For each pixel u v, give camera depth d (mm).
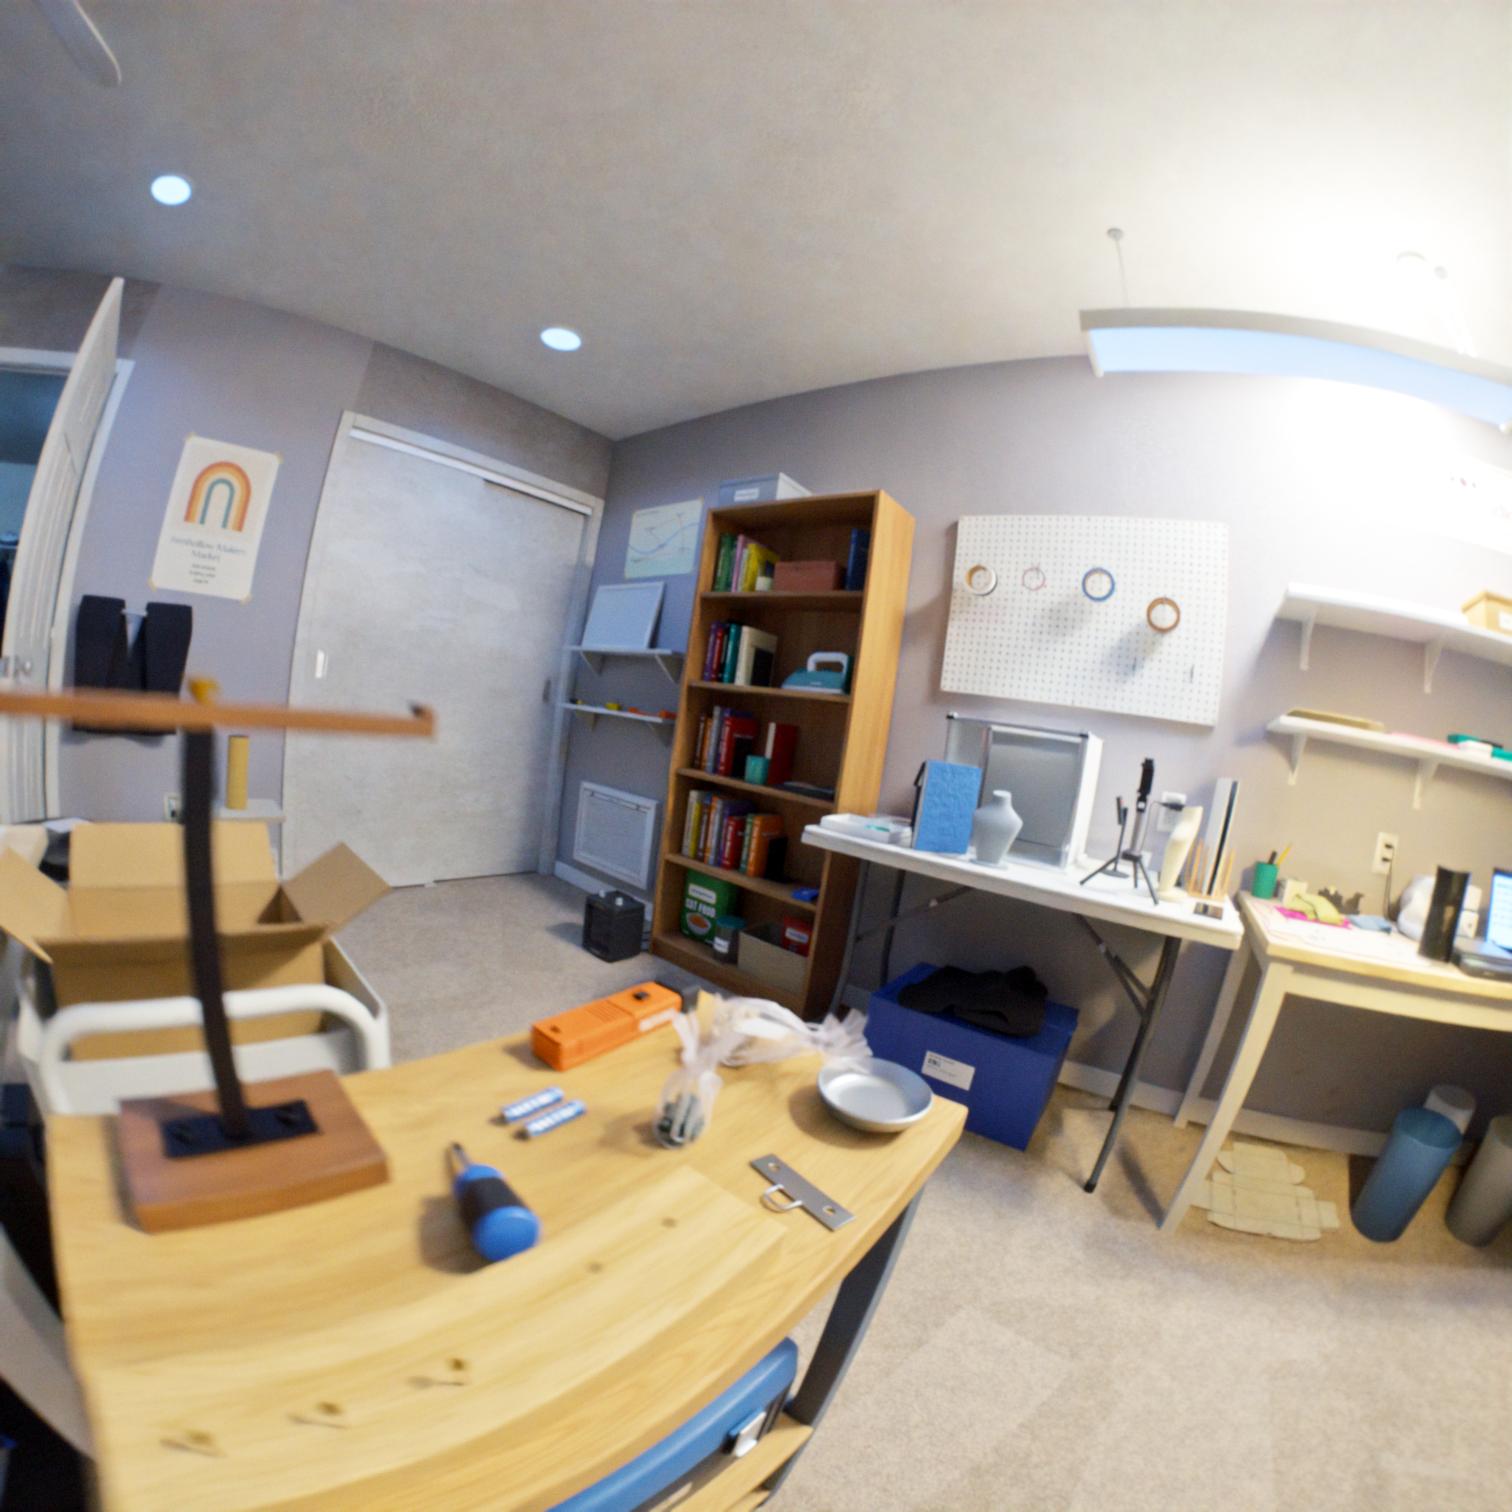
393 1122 285
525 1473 105
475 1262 206
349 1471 69
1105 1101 1587
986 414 1926
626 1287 192
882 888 2155
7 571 2397
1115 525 1655
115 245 828
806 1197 287
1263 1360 491
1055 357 1755
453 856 2894
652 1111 353
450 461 2480
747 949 2193
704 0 587
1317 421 1218
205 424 1593
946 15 548
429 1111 304
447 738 2786
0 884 265
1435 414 903
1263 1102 1300
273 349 1708
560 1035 385
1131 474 1631
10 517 2334
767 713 2450
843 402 2288
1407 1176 655
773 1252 232
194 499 1647
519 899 2837
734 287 1725
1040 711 1834
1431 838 1047
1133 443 1618
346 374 1990
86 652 1352
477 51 671
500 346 2172
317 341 1842
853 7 577
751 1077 410
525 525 2910
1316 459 1242
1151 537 1606
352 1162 224
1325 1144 1124
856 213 1290
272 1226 179
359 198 1143
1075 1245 986
